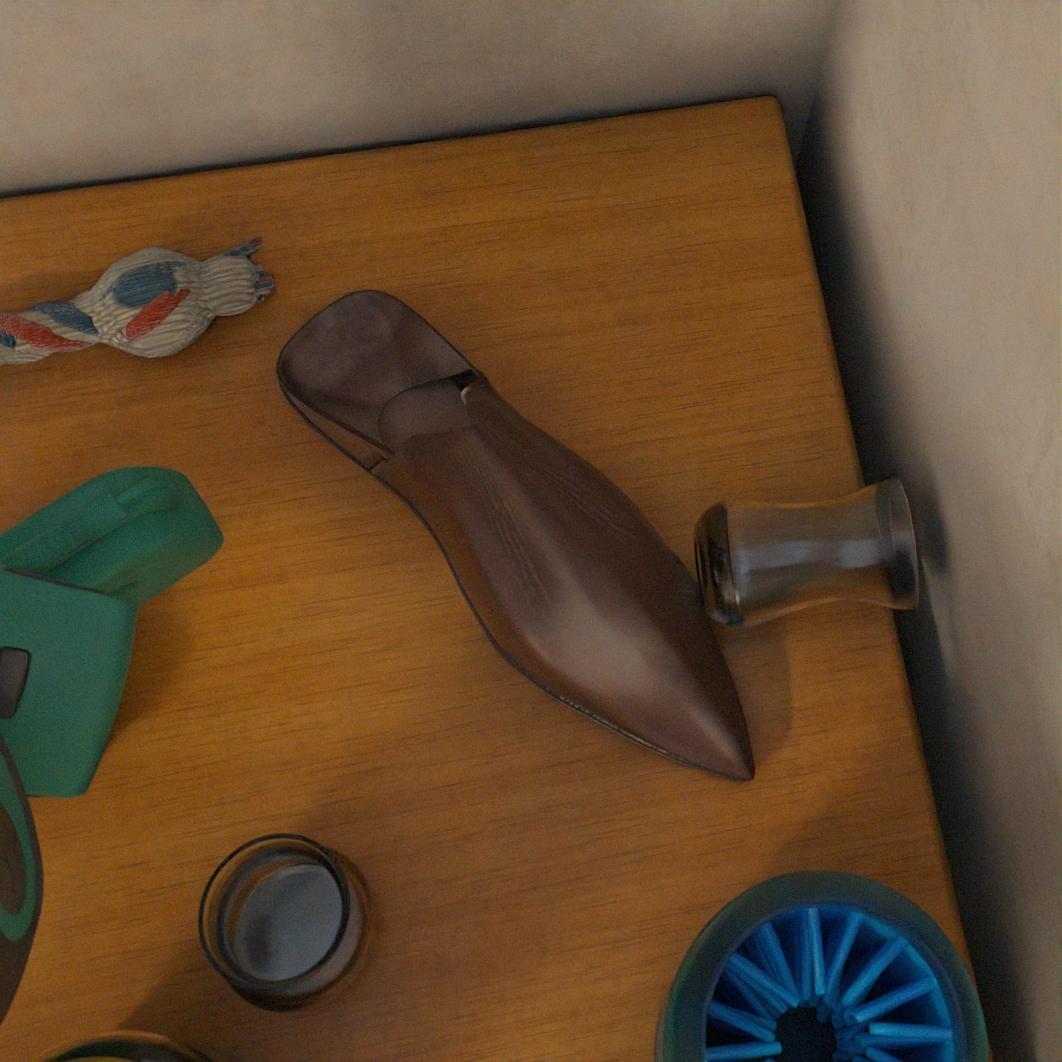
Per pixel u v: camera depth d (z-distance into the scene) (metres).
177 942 0.847
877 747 0.895
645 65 0.967
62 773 0.684
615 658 0.857
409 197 0.973
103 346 0.935
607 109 1.003
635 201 0.981
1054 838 0.789
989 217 0.746
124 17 0.842
